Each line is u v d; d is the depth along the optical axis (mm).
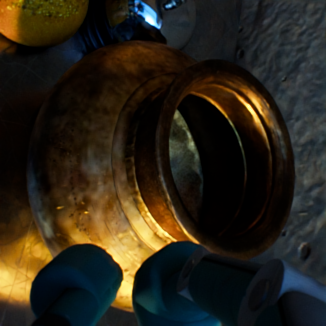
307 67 441
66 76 289
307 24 458
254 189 312
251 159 319
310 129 415
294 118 431
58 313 153
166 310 159
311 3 464
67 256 175
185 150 384
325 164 393
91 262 175
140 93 286
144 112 279
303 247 382
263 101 302
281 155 305
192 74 268
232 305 107
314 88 427
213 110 372
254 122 309
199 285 130
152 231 274
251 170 318
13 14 326
